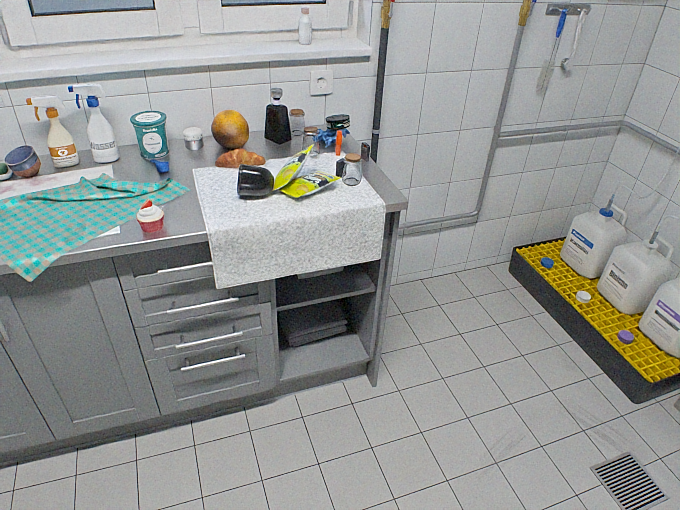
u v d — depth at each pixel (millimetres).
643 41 2119
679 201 2158
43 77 1406
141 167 1511
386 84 1834
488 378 2047
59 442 1664
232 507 1572
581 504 1621
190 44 1640
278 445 1761
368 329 1844
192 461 1694
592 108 2253
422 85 1887
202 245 1316
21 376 1364
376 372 1933
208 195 1385
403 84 1857
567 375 2075
